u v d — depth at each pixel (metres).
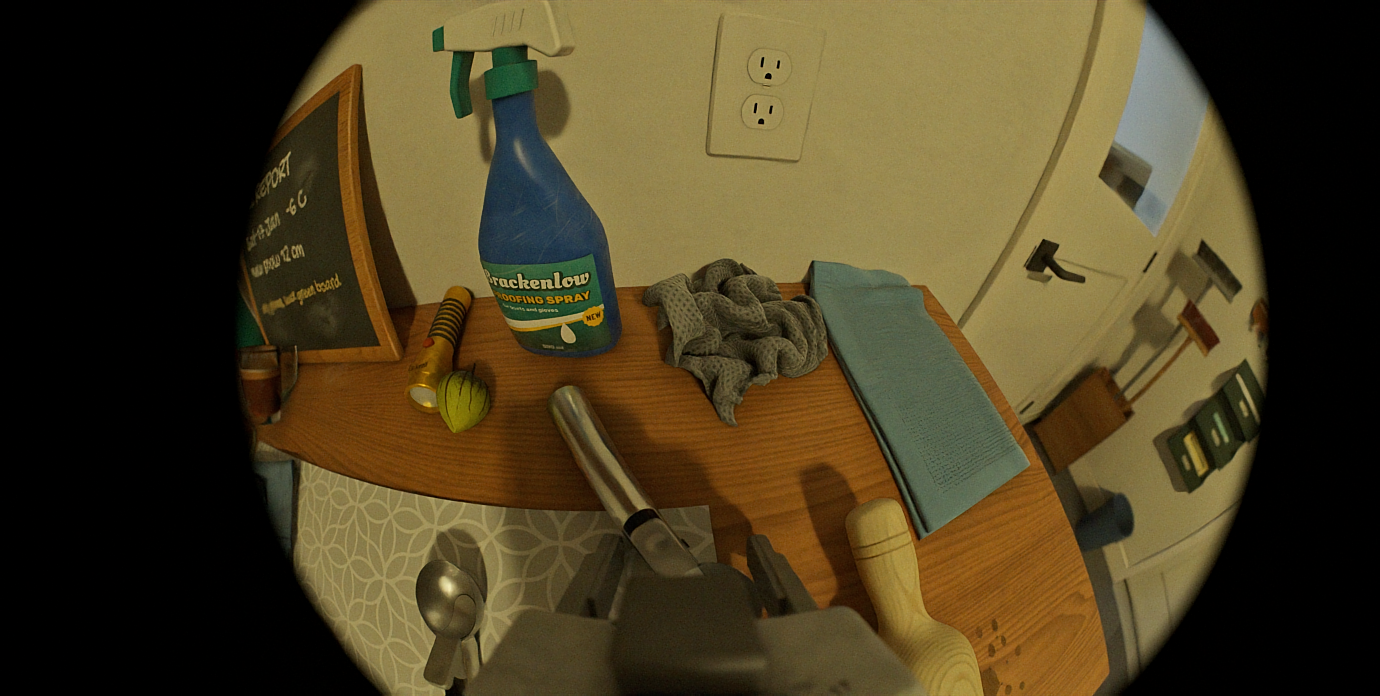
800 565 0.171
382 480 0.135
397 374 0.201
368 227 0.180
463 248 0.247
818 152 0.265
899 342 0.312
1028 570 0.159
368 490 0.121
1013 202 0.332
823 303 0.334
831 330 0.307
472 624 0.094
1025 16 0.148
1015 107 0.233
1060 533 0.178
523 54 0.109
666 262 0.323
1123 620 0.451
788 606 0.100
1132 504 0.718
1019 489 0.213
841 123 0.246
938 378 0.284
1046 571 0.155
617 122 0.213
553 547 0.151
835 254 0.356
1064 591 0.137
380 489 0.127
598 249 0.203
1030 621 0.126
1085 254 0.443
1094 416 0.958
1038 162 0.287
